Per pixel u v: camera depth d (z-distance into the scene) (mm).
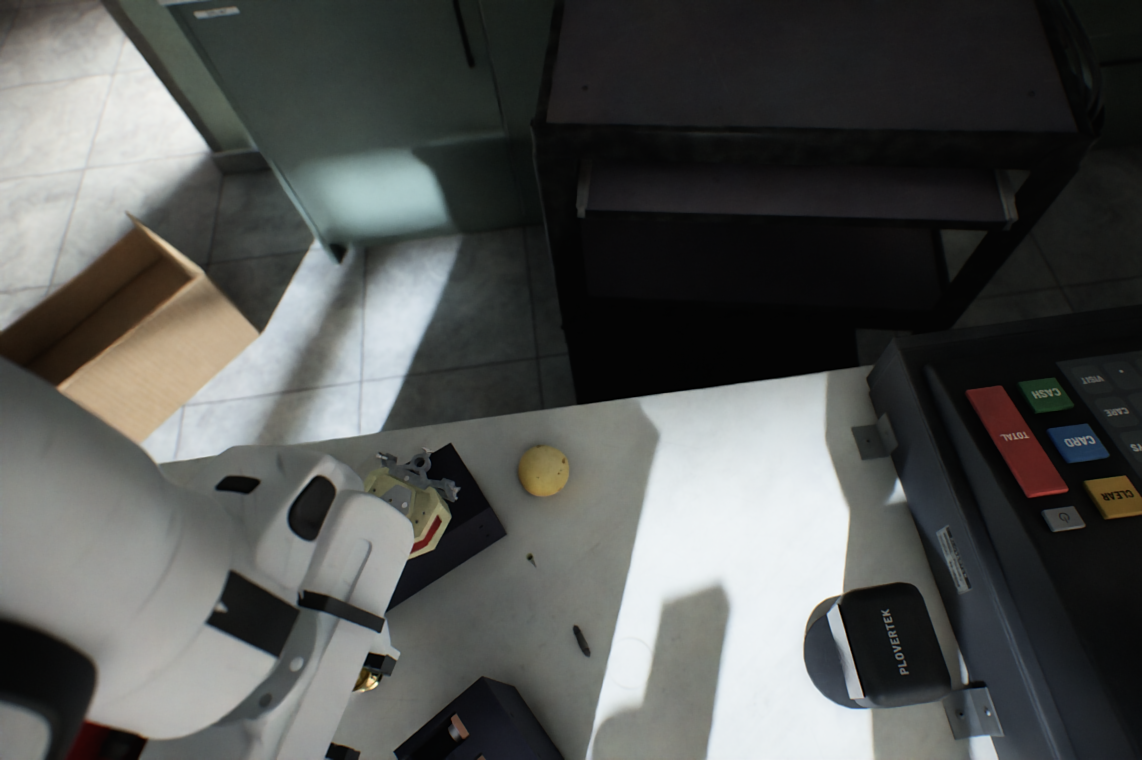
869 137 796
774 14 909
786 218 871
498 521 690
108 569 214
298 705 334
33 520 194
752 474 753
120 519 217
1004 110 804
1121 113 1913
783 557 710
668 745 637
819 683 647
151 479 236
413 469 616
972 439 604
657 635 682
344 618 351
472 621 699
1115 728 474
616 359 1658
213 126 2130
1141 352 645
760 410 788
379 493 613
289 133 1629
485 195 1895
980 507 605
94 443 217
